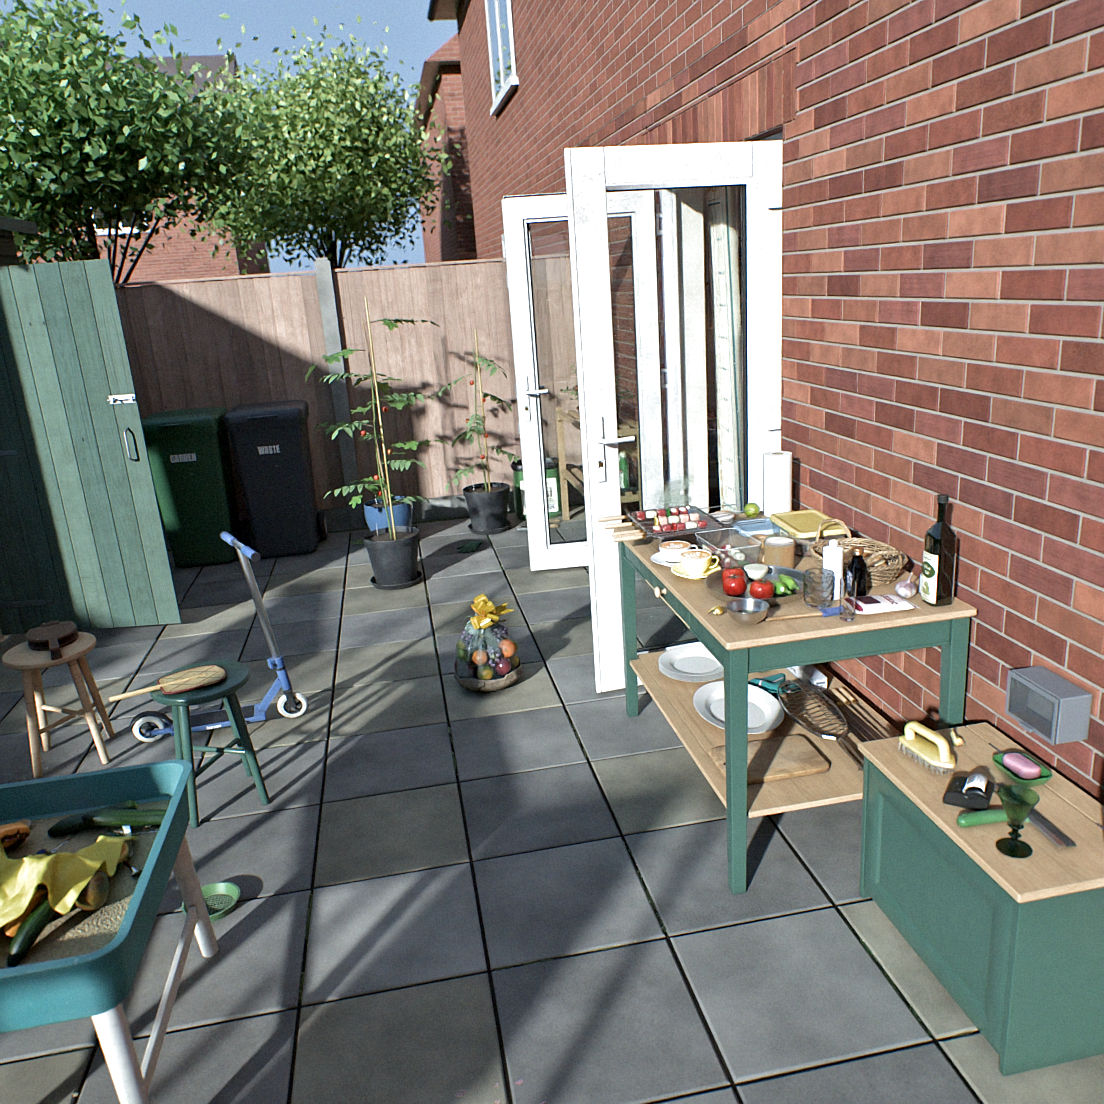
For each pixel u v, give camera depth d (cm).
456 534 622.5
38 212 826.4
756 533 311.6
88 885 182.6
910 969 218.2
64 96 799.6
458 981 224.2
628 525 313.0
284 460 573.5
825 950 226.0
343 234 1345.1
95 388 440.9
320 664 420.6
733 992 214.9
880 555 271.3
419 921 246.3
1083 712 205.9
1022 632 226.7
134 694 289.3
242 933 246.5
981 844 189.5
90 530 461.4
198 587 545.6
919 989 212.1
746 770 237.8
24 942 173.8
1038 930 178.8
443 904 252.4
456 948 235.3
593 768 317.2
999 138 214.0
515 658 383.4
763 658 230.5
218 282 599.0
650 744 329.7
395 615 476.5
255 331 611.2
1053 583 213.7
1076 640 208.4
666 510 325.6
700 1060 197.4
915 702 280.2
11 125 811.6
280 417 562.2
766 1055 197.2
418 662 415.1
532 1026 209.2
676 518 314.6
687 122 415.1
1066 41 191.4
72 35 853.8
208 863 278.2
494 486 633.9
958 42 225.2
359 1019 214.7
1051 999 184.7
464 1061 201.2
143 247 979.4
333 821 295.4
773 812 244.3
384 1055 204.1
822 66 290.4
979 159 221.8
